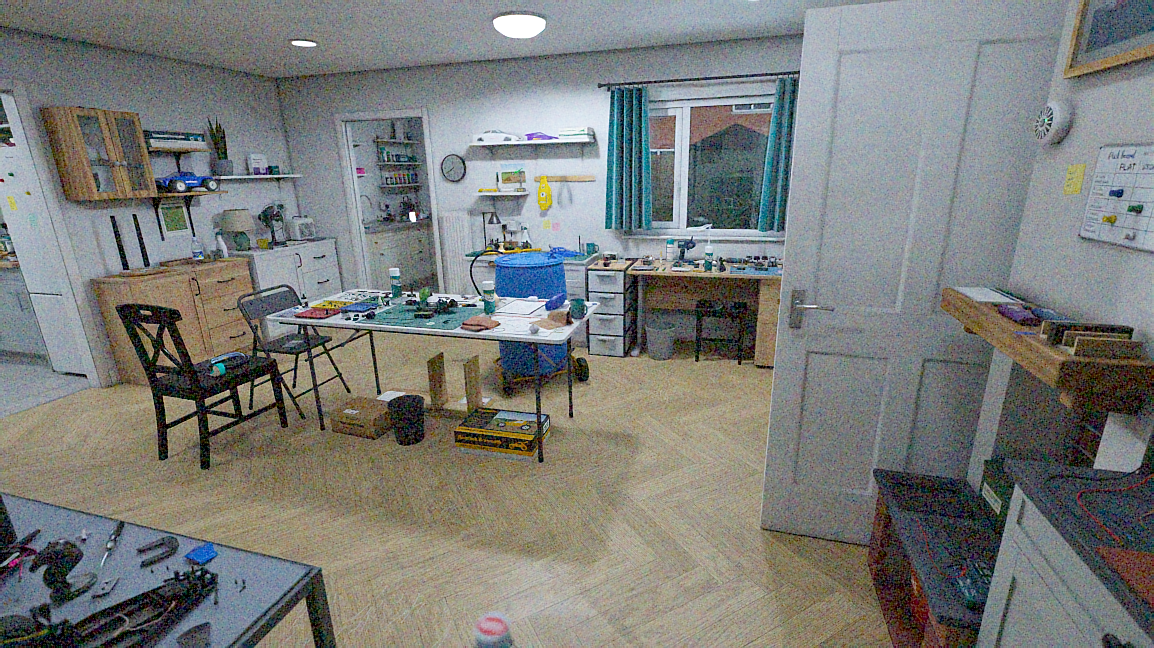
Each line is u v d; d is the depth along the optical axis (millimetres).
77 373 4193
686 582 1964
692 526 2269
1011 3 1536
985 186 1685
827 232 1854
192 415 3036
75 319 3742
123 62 3887
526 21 3171
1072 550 962
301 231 5299
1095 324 1130
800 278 1912
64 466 2841
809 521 2165
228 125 4710
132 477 2724
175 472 2762
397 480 2651
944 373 1872
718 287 4318
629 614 1828
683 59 4083
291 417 3361
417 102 4806
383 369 4148
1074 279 1337
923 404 1921
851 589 1916
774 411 2078
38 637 816
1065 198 1395
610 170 4407
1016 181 1658
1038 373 1156
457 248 5010
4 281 4090
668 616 1817
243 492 2576
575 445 2952
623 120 4290
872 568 1960
